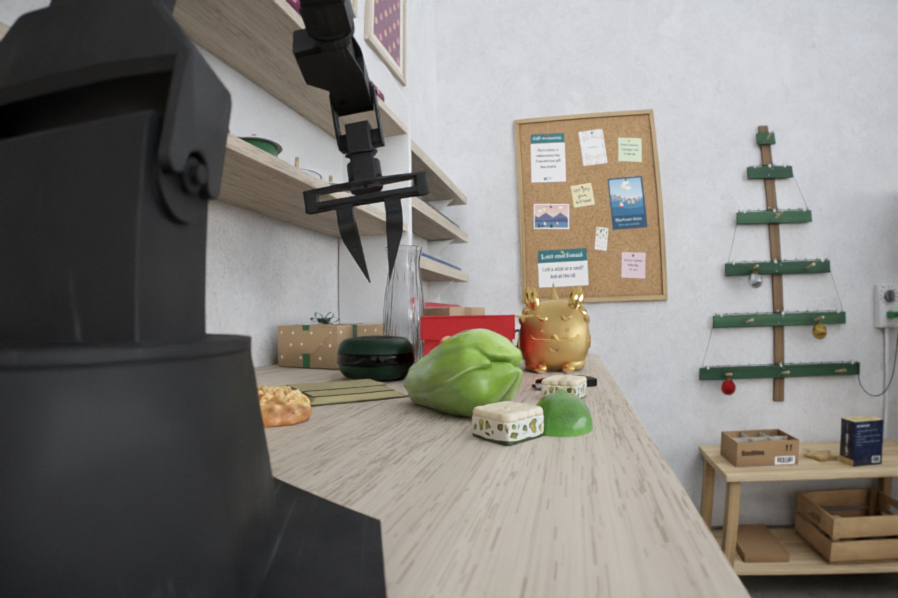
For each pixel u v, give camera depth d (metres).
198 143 0.116
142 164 0.101
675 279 1.707
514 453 0.289
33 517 0.066
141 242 0.101
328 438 0.332
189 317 0.123
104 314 0.100
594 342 1.803
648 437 0.302
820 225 1.519
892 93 1.418
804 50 1.538
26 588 0.063
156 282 0.107
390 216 0.509
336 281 1.133
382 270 1.101
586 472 0.243
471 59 2.002
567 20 1.866
